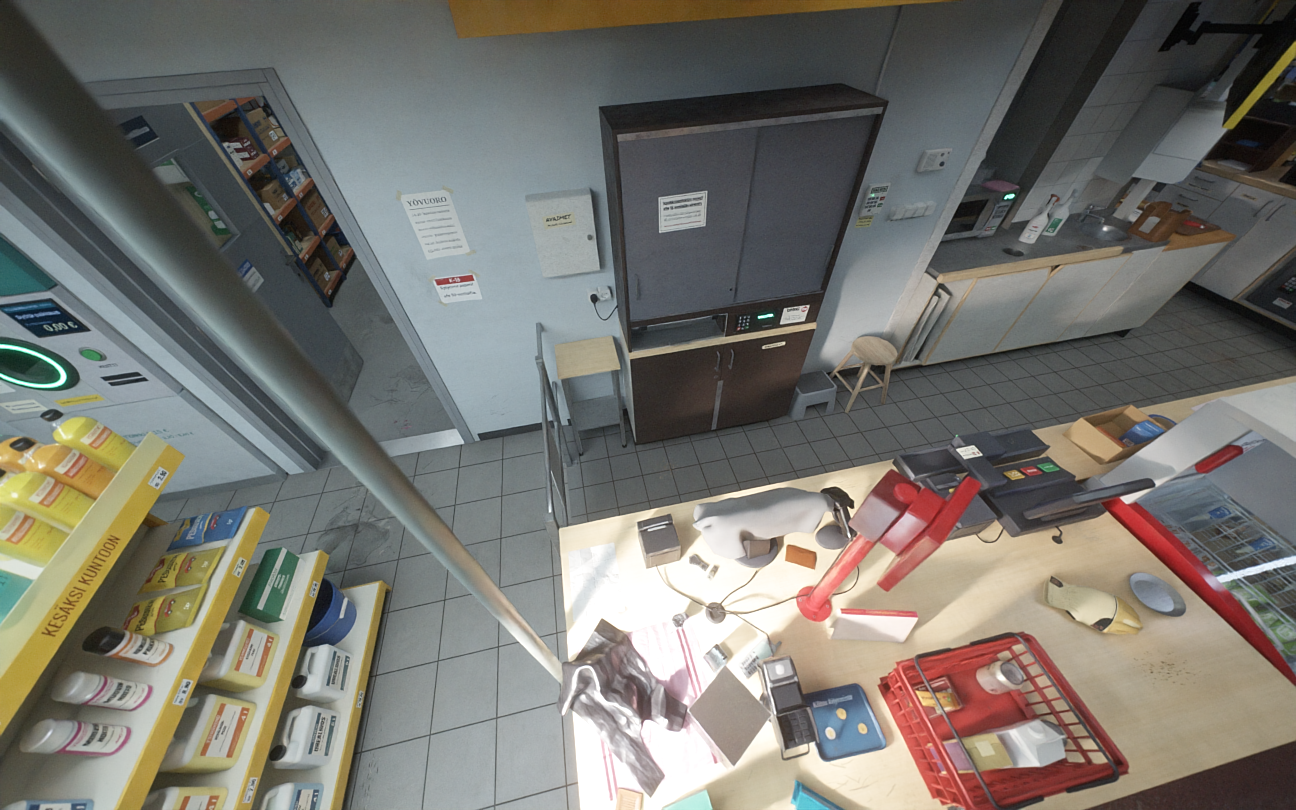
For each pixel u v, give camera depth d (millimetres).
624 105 1732
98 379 2083
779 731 1008
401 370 3619
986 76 1966
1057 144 2632
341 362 3364
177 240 292
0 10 212
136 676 1236
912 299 2901
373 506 2715
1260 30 2026
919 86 1938
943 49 1848
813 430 2999
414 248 1998
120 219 271
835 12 1676
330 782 1694
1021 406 3076
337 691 1841
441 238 1989
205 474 2676
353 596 2193
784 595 1377
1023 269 2722
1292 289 3380
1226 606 1295
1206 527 1793
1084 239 2874
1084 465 1666
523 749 1850
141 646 1196
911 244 2578
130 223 274
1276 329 3507
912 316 2927
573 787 1759
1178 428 1331
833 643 1277
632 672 1243
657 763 1103
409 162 1747
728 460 2852
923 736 1117
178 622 1312
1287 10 2240
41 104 230
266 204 3732
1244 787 1682
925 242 2589
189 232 297
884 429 2981
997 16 1800
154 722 1158
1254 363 3282
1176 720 1123
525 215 1993
